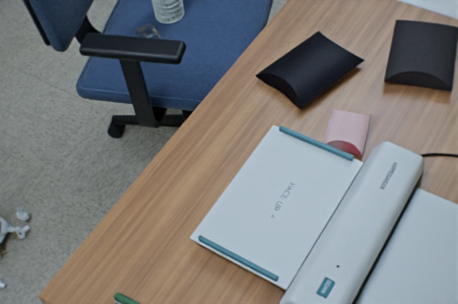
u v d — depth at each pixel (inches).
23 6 100.15
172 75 61.40
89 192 76.11
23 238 72.83
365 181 35.46
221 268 35.56
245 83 44.45
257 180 37.97
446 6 47.51
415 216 35.73
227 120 42.44
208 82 60.21
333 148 38.52
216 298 34.45
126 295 35.04
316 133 41.06
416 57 42.64
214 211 36.86
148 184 39.68
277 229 35.73
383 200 34.67
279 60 44.39
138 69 54.13
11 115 85.34
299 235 35.36
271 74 43.23
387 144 36.95
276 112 42.50
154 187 39.50
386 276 33.61
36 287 68.72
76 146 80.86
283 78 42.68
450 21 46.56
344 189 37.01
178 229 37.42
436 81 41.75
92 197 75.60
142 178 40.02
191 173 39.92
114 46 52.30
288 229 35.66
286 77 42.71
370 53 45.21
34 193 76.75
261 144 39.67
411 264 33.91
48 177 78.10
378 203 34.56
